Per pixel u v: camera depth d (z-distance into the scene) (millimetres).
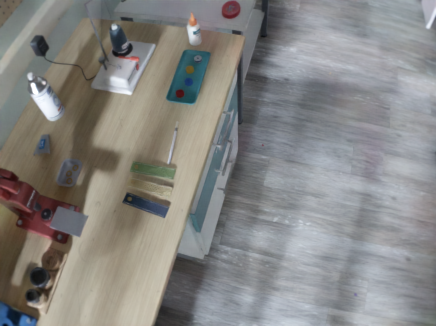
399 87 2141
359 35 2365
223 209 1839
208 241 1553
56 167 1011
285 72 2228
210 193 1336
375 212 1781
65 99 1127
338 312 1569
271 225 1786
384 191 1830
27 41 1010
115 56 1168
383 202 1802
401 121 2024
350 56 2273
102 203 952
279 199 1847
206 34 1221
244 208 1835
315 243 1730
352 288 1616
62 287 851
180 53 1185
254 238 1761
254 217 1811
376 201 1808
